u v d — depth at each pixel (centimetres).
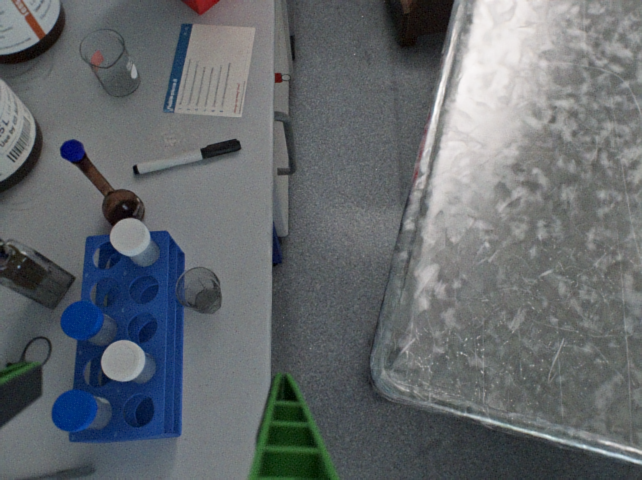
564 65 70.0
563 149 65.6
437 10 168.2
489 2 73.7
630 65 69.9
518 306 58.9
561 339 57.6
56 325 61.3
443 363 56.8
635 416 54.8
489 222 62.4
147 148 69.3
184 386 58.8
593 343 57.4
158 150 69.2
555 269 60.3
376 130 174.4
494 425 53.5
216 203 66.5
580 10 73.1
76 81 73.0
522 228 62.1
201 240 64.8
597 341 57.5
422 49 185.6
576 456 139.8
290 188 167.4
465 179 64.3
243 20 76.5
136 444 56.8
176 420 57.3
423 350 57.3
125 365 47.9
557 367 56.6
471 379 56.2
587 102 68.0
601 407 55.1
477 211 62.9
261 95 72.0
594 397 55.5
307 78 181.7
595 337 57.6
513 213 62.7
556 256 60.8
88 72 73.5
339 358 149.0
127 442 56.9
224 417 57.7
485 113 67.5
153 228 65.4
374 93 179.4
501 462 139.4
